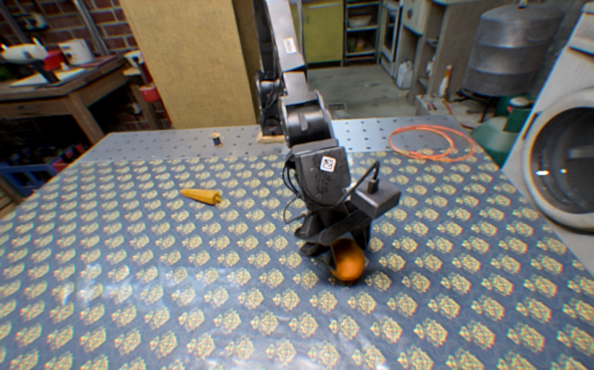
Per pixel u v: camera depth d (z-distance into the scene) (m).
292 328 0.396
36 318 0.454
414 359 0.349
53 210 0.683
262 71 0.698
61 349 0.409
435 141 0.738
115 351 0.398
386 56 3.285
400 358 0.352
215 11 0.999
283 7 0.395
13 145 2.239
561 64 0.908
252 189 0.661
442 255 0.463
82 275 0.513
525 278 0.416
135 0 0.994
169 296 0.459
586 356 0.332
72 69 1.452
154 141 0.936
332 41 3.538
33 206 0.706
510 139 1.264
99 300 0.467
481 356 0.344
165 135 0.954
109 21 1.631
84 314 0.450
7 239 0.617
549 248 0.451
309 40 3.549
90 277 0.508
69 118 2.107
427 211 0.544
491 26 1.447
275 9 0.394
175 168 0.775
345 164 0.330
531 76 1.514
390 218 0.540
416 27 2.287
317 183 0.327
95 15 1.614
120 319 0.436
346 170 0.331
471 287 0.414
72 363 0.392
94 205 0.680
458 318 0.382
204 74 1.156
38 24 1.620
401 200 0.576
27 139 2.269
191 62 1.127
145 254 0.537
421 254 0.469
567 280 0.407
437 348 0.356
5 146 2.340
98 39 1.584
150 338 0.407
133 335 0.414
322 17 3.368
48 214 0.672
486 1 1.728
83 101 1.393
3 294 0.499
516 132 1.254
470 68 1.648
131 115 2.046
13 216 0.682
